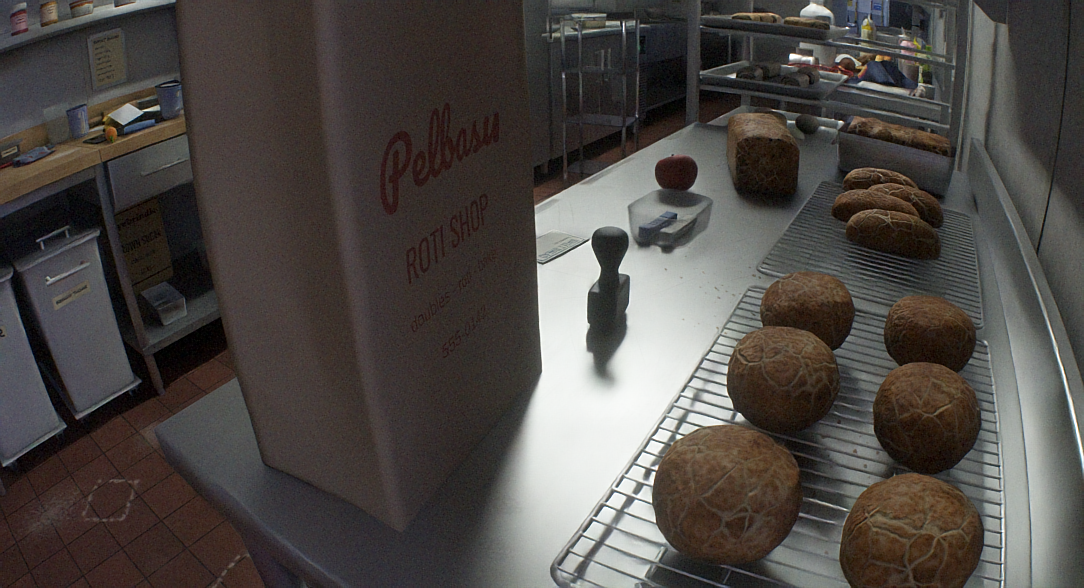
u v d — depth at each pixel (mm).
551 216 850
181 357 2190
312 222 301
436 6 313
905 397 354
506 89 400
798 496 300
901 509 264
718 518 290
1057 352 357
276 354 368
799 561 328
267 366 374
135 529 1383
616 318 569
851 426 435
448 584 330
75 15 1763
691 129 1325
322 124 254
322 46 234
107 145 1580
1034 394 390
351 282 283
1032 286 463
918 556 241
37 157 1601
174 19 2290
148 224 2214
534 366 508
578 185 970
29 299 1521
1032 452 356
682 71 6536
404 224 324
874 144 980
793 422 389
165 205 2516
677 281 665
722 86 1424
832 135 1610
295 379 372
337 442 373
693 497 300
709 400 478
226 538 1402
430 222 349
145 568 1268
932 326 430
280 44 264
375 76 274
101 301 1709
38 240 1481
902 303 466
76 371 1659
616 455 427
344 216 269
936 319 433
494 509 384
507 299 455
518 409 478
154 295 2139
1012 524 316
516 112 414
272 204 318
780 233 782
